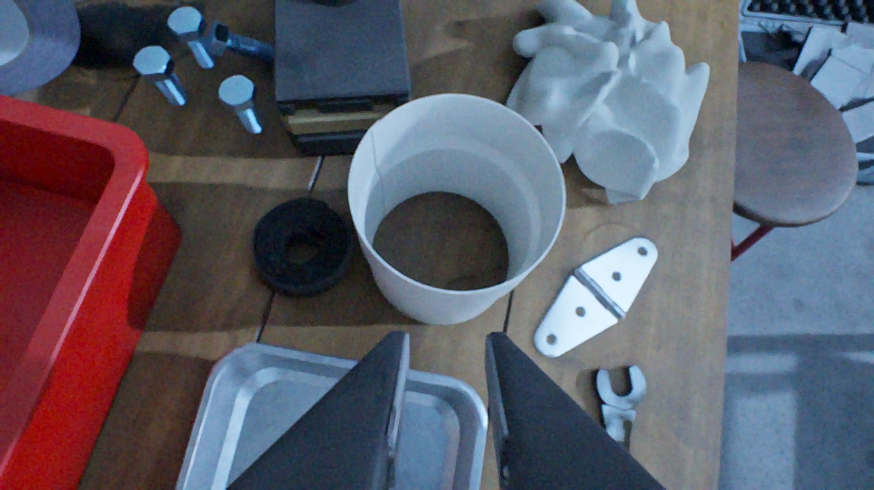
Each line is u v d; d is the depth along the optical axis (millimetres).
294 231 283
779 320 1257
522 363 118
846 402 1202
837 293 1292
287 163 316
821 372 1221
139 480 254
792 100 859
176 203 302
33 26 281
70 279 195
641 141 284
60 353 189
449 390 250
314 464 85
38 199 294
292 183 312
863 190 1400
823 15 1348
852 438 1175
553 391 106
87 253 199
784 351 1232
